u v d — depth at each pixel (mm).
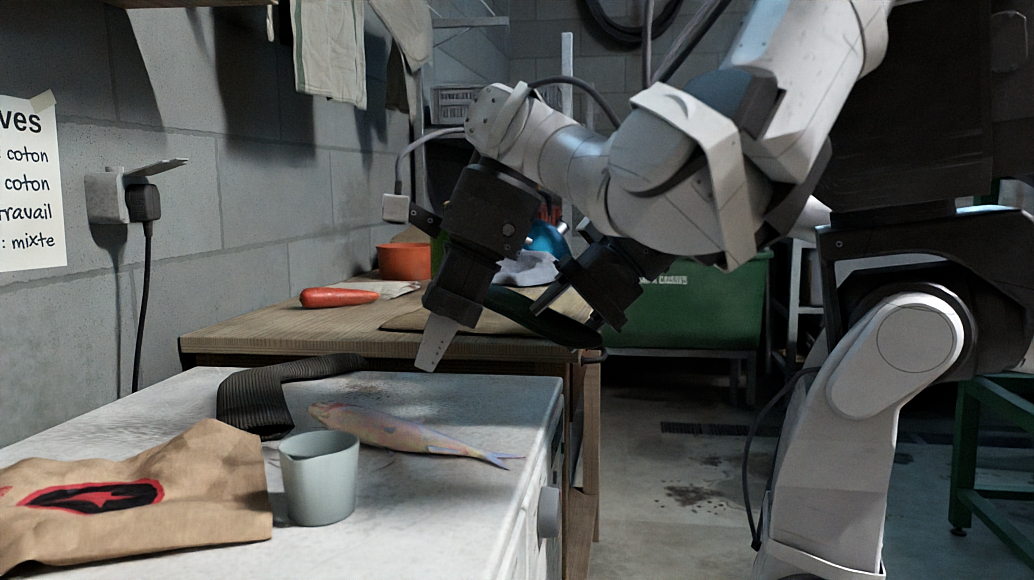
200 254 1285
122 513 577
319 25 1356
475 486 688
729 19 4145
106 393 1065
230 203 1377
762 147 518
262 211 1494
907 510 2631
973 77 671
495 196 743
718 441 3316
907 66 682
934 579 2184
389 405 938
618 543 2393
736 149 510
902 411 3737
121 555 556
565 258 978
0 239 886
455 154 3076
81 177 1012
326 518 611
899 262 3581
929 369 737
